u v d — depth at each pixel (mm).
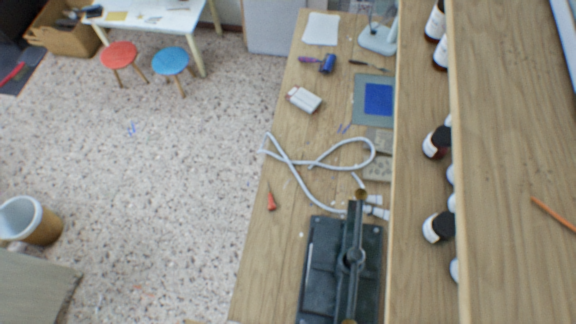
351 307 780
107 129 2474
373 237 1109
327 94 1499
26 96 2639
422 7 964
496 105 420
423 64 867
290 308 1106
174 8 2305
